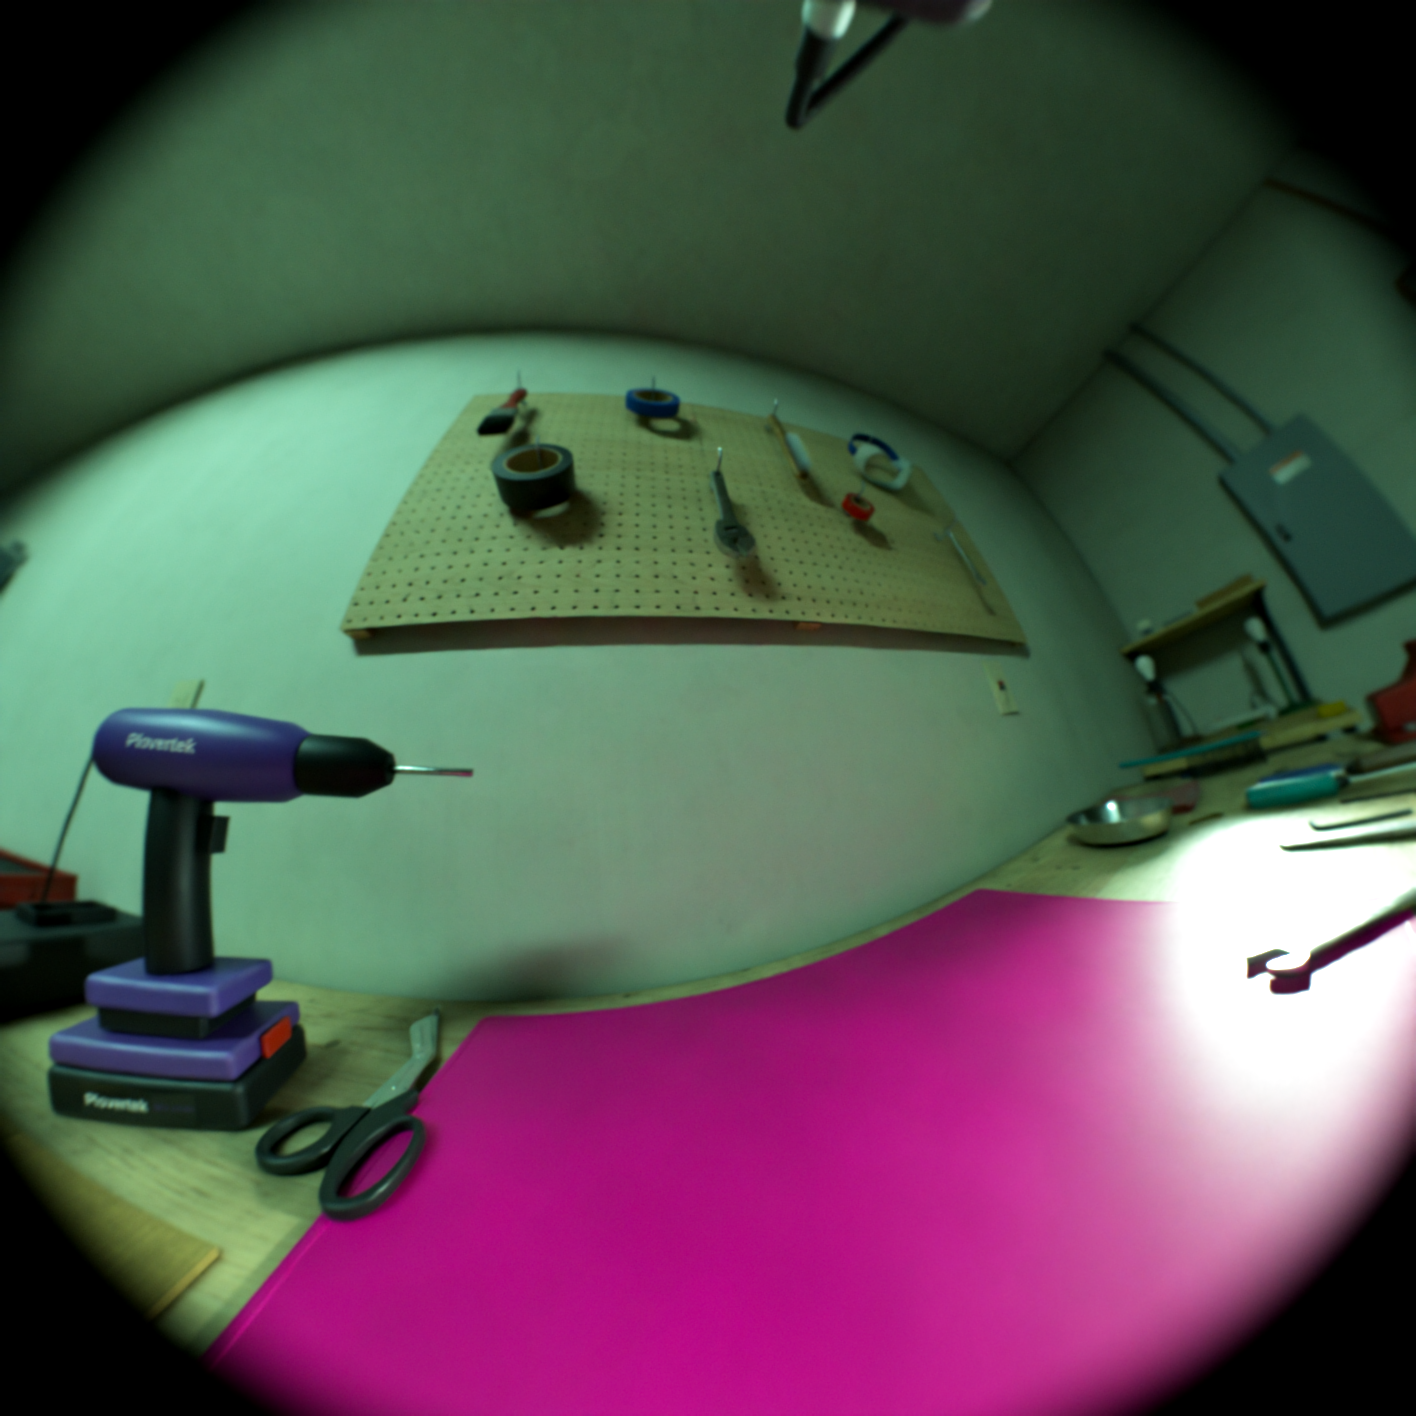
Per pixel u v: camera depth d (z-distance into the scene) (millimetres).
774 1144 84
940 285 683
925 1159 60
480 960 225
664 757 340
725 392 745
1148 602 881
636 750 336
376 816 244
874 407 1043
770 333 918
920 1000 163
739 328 898
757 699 390
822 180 435
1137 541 881
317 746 133
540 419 494
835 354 991
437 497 375
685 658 389
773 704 393
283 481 347
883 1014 160
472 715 307
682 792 330
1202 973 65
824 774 373
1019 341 803
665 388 685
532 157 319
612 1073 136
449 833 260
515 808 286
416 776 270
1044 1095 64
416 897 230
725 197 493
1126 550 937
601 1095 117
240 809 193
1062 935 166
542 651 352
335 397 465
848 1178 62
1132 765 438
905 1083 101
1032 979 138
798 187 460
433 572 331
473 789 282
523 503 366
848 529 540
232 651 240
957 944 217
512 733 312
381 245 379
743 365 898
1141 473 787
